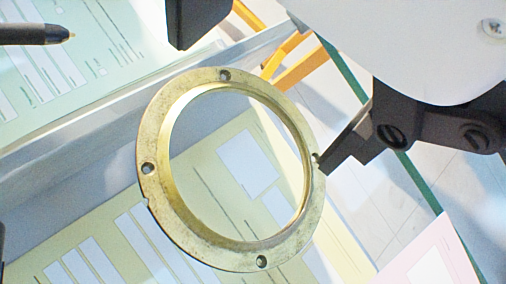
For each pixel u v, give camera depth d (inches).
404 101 4.06
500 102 3.90
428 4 2.72
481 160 79.10
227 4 6.68
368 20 3.19
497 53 2.68
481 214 73.47
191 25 6.17
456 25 2.71
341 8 3.29
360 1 3.09
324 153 5.79
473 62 2.86
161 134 9.06
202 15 6.24
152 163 8.78
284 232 9.71
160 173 8.77
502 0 2.35
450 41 2.84
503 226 76.29
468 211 71.63
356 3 3.13
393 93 4.09
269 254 9.51
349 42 3.57
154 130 9.05
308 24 3.79
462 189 72.72
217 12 6.58
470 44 2.76
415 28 2.95
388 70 3.51
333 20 3.48
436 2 2.66
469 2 2.51
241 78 10.76
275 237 9.54
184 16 5.81
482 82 3.00
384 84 4.08
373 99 4.36
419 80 3.35
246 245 9.15
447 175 71.69
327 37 3.74
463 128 4.06
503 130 3.89
